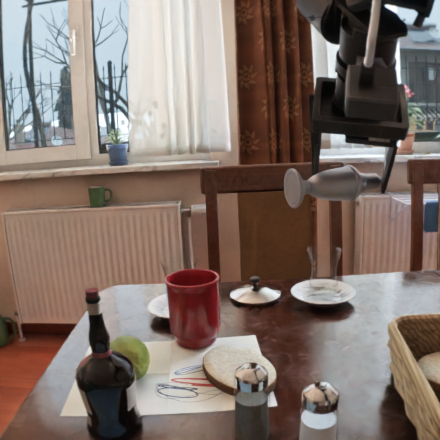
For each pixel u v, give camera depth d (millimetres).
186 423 448
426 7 342
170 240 2033
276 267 1183
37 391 507
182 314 593
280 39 1583
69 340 646
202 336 599
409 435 396
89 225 2025
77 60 2036
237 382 397
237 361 546
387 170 464
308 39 1612
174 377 540
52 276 2084
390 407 446
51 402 485
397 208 1978
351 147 1787
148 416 461
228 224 2140
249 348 606
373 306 716
